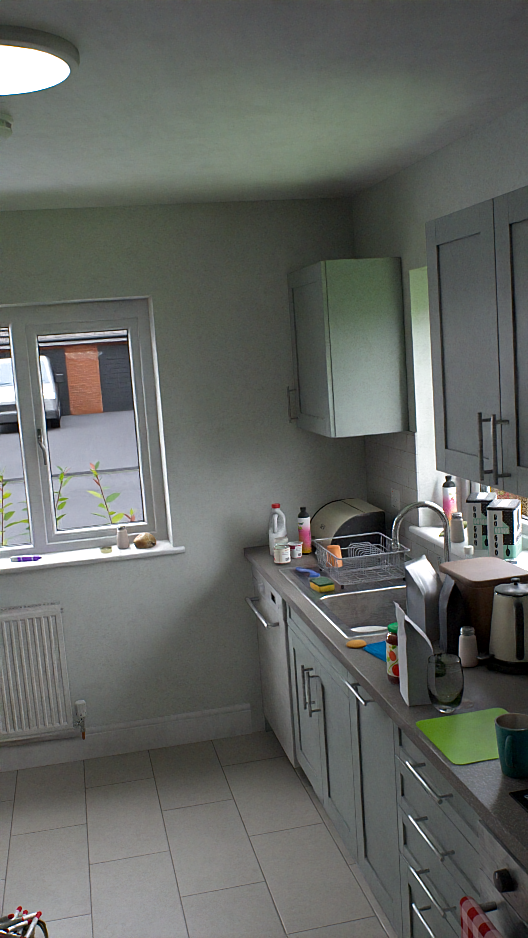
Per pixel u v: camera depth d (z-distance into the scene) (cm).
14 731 394.6
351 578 350.5
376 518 383.0
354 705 273.4
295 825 341.3
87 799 372.4
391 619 332.4
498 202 204.3
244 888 303.3
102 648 406.7
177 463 403.7
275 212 399.3
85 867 322.2
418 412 356.2
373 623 331.0
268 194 382.7
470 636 247.6
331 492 420.9
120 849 332.7
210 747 413.8
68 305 401.5
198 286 396.0
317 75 213.2
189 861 321.9
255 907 292.4
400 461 376.2
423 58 205.1
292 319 398.5
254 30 179.1
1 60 175.6
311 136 277.9
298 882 304.6
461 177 295.8
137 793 374.8
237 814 352.4
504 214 202.1
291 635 350.9
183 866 318.9
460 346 233.8
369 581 335.5
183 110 236.6
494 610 245.7
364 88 227.3
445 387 245.7
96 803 368.6
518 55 207.1
